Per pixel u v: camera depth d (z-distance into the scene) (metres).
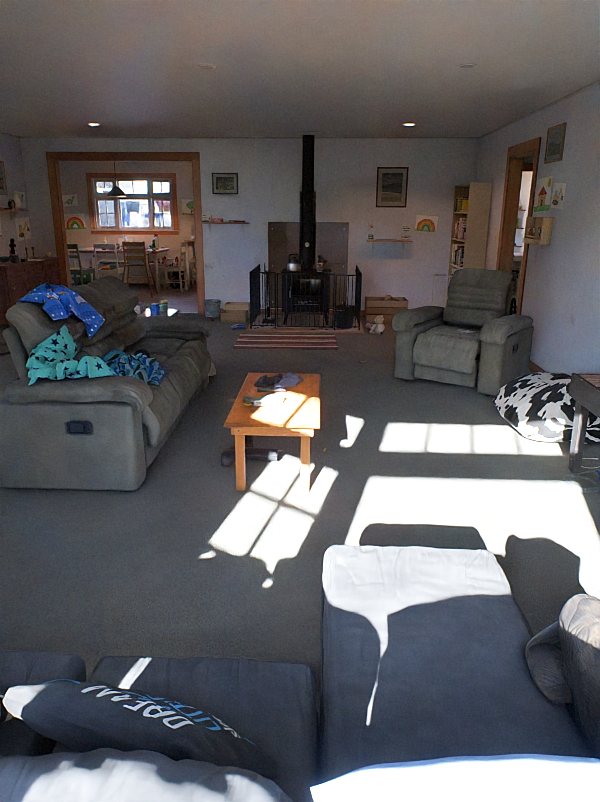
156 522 3.008
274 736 1.269
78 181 11.962
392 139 8.153
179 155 8.316
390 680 1.408
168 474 3.553
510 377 5.127
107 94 5.215
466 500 3.257
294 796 1.147
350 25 3.223
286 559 2.697
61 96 5.322
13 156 8.188
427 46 3.626
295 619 2.302
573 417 3.890
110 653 2.120
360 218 8.469
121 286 4.649
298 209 8.471
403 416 4.578
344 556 1.930
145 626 2.259
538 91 4.966
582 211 4.814
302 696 1.384
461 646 1.518
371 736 1.271
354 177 8.315
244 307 8.573
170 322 4.941
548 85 4.727
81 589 2.475
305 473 3.298
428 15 3.049
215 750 0.958
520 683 1.411
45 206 8.614
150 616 2.314
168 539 2.854
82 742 0.938
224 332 7.659
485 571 1.847
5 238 8.024
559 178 5.300
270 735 1.271
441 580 1.788
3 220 7.965
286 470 3.617
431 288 8.708
